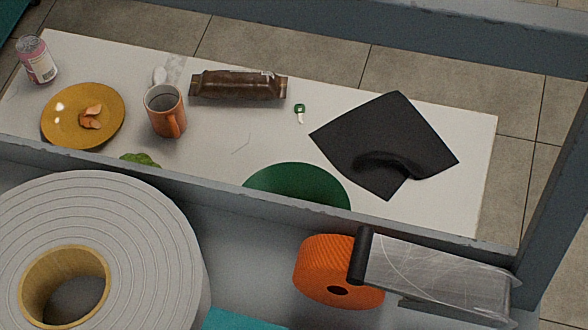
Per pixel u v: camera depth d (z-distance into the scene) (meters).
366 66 2.738
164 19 2.905
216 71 1.717
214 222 0.809
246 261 0.783
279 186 1.581
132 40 2.857
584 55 0.459
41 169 0.855
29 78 1.785
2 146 0.836
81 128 1.724
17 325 0.695
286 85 1.729
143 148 1.693
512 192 2.439
